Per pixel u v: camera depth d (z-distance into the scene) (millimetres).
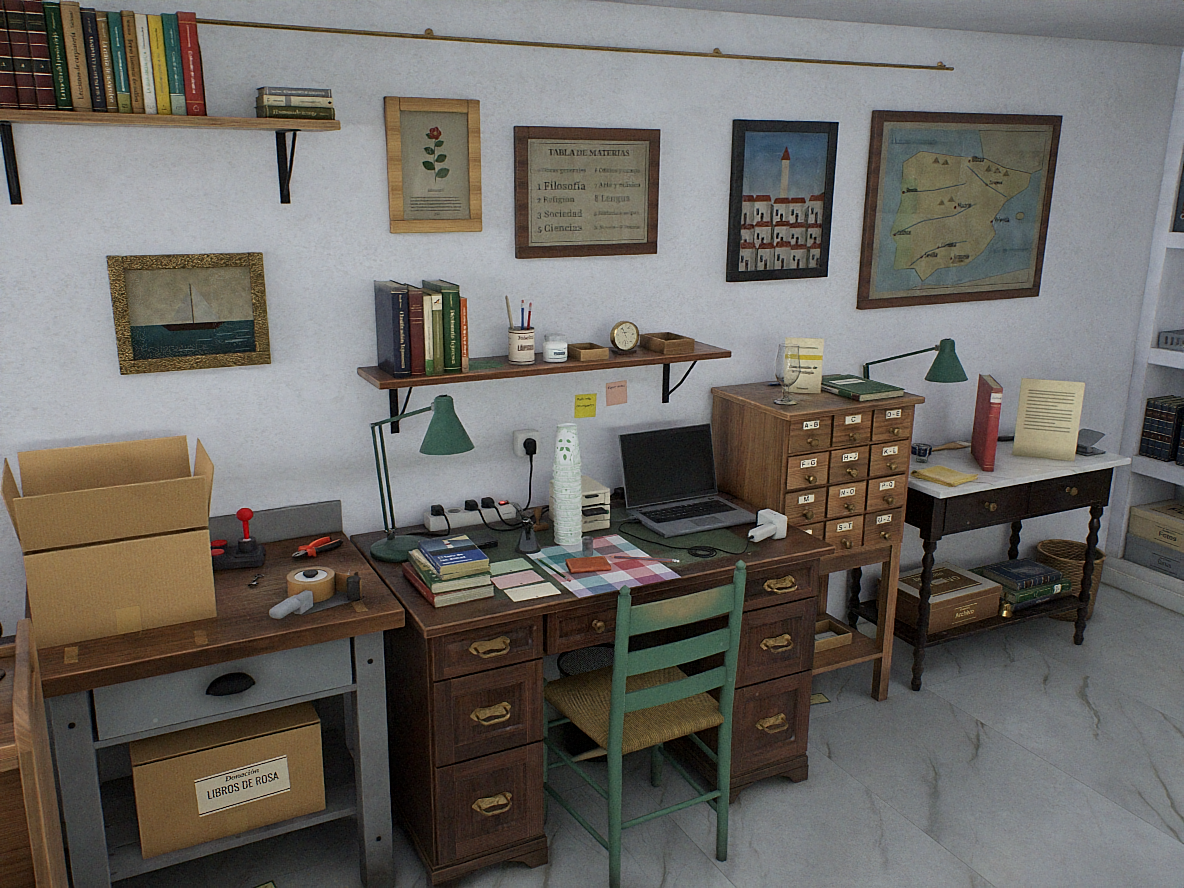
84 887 2261
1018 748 3277
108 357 2545
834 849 2786
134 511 2193
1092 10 3069
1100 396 4304
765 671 2902
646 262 3170
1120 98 3935
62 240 2441
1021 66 3673
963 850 2790
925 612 3535
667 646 2448
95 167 2437
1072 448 3704
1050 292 4019
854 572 3826
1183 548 4264
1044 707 3526
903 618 3743
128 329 2527
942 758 3216
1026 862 2748
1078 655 3901
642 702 2471
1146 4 2961
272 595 2466
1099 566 4128
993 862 2745
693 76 3092
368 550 2808
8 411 2476
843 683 3668
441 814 2520
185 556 2287
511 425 3092
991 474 3546
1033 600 3880
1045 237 3898
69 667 2116
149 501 2195
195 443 2687
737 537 2926
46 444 2530
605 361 2942
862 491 3265
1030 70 3696
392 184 2734
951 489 3379
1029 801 3008
